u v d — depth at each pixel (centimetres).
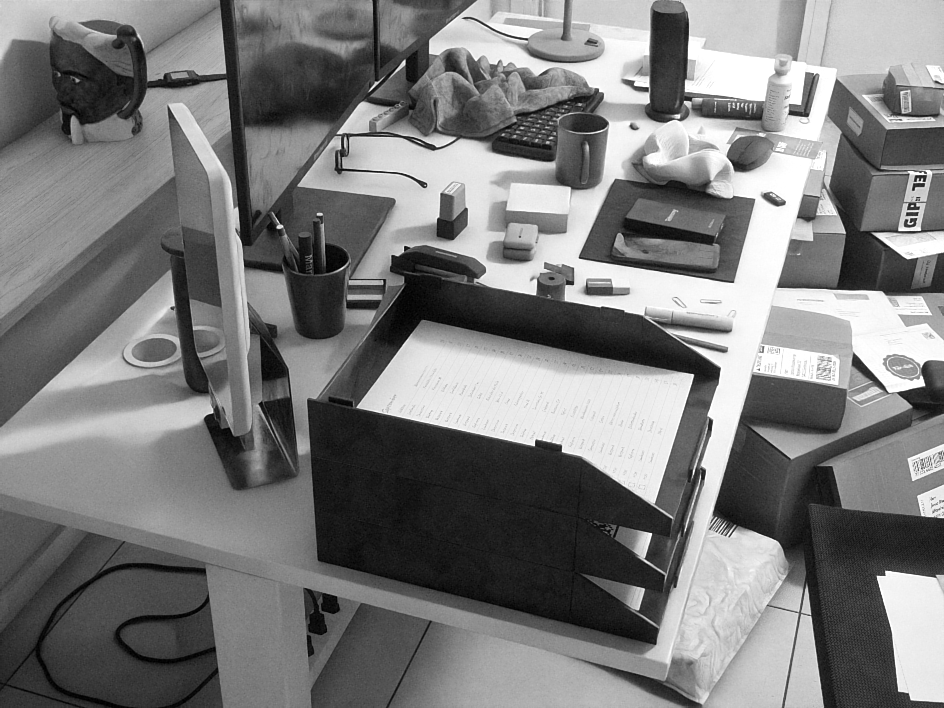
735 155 211.9
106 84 198.4
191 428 152.0
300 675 155.1
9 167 193.9
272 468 145.7
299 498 142.0
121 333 168.5
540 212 192.1
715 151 208.3
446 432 119.4
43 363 221.3
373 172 204.0
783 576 234.9
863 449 235.0
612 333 138.1
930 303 276.7
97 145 200.8
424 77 224.9
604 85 240.9
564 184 205.8
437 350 139.1
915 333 261.1
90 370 161.5
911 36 389.1
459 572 128.1
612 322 136.9
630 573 121.1
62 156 197.4
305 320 166.4
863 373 251.6
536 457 117.5
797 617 229.0
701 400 133.4
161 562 237.6
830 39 397.2
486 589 128.2
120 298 241.0
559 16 432.3
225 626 149.3
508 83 222.6
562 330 139.9
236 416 135.2
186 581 233.6
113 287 238.0
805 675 217.9
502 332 142.6
